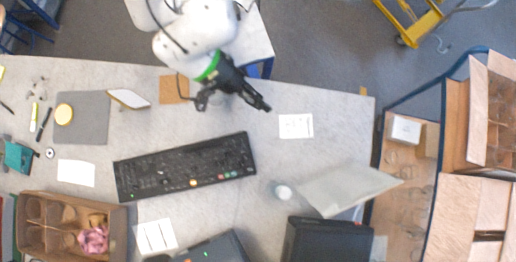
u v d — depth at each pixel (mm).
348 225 814
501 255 701
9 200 883
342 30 1979
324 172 991
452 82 1047
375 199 1578
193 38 635
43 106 1035
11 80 1057
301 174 990
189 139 1012
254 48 1157
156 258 931
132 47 1968
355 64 1938
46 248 847
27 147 999
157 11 930
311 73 1927
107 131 1013
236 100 1032
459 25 2000
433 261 746
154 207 974
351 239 781
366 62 1940
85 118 1022
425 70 1932
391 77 1923
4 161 947
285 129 1014
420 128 1552
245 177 990
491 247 719
